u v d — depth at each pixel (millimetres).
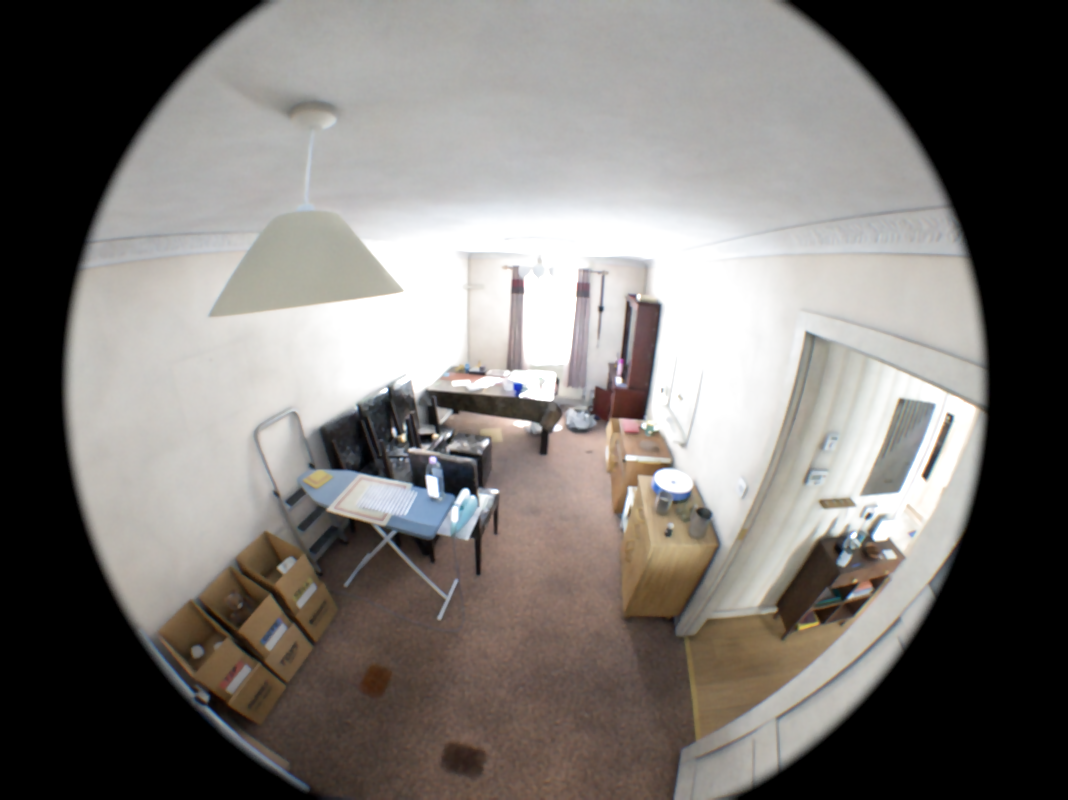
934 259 343
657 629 1738
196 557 1048
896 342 506
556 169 840
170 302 939
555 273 3074
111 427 654
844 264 722
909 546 1365
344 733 915
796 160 428
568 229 2093
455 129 561
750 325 1485
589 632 1770
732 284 1708
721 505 1601
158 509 869
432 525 1590
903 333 485
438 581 2142
